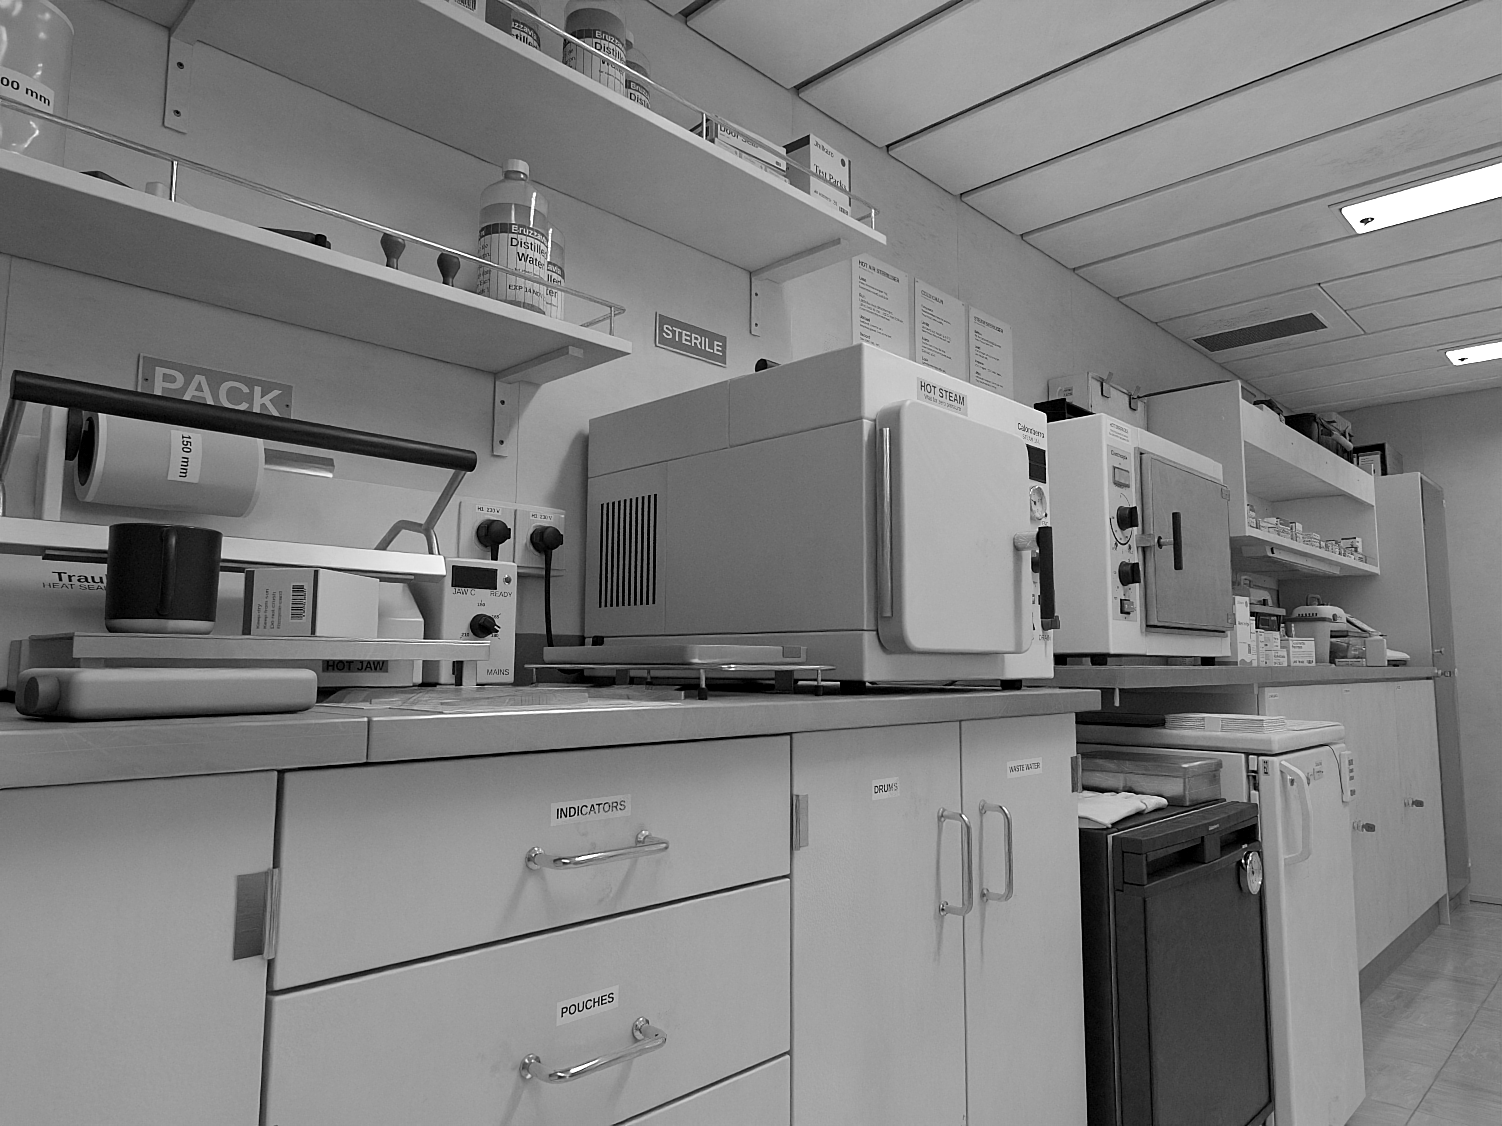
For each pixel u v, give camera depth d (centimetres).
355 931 66.1
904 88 196.4
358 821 66.8
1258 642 247.2
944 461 118.3
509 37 118.4
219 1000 59.9
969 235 246.2
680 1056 85.8
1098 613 176.2
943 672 123.1
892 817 110.5
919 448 114.6
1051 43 182.0
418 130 136.6
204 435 100.2
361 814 67.0
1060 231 260.8
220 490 101.2
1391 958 305.0
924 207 231.9
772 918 95.4
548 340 128.7
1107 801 156.1
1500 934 348.0
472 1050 71.7
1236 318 325.7
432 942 70.0
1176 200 243.2
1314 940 186.3
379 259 132.0
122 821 56.9
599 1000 80.0
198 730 56.7
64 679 56.9
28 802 53.7
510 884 74.9
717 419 132.2
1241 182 234.1
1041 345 270.5
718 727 86.7
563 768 79.1
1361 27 177.1
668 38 174.3
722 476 130.6
